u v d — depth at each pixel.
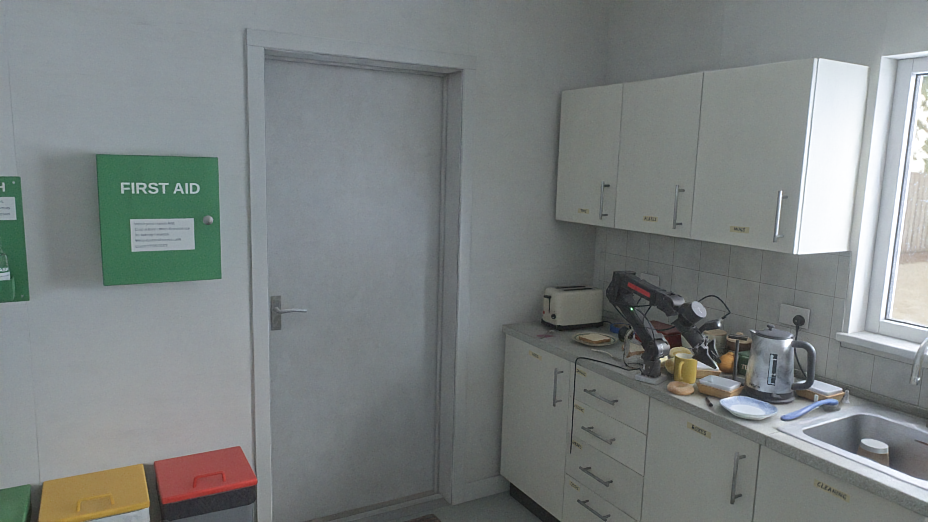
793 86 2.095
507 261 3.169
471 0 2.871
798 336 2.450
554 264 3.314
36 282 2.223
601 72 3.283
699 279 2.838
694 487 2.190
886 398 2.179
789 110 2.112
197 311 2.495
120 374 2.394
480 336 3.155
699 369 2.399
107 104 2.250
